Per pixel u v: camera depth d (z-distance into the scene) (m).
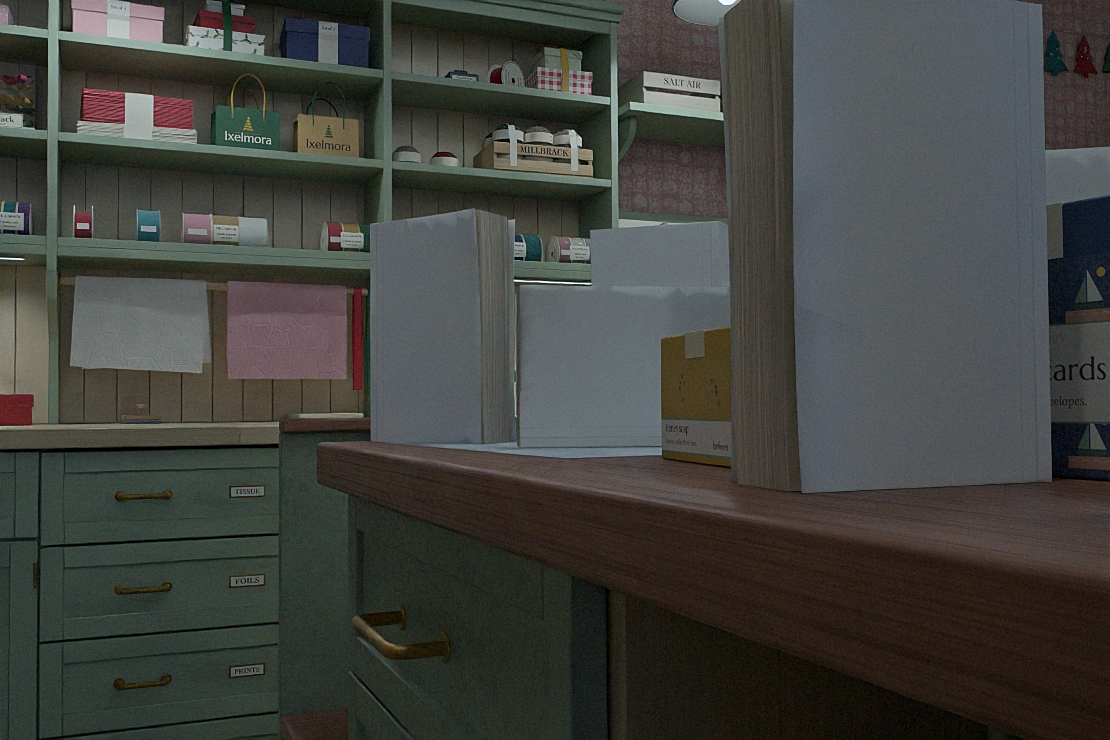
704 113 3.099
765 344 0.359
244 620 2.212
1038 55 0.382
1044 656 0.190
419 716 0.651
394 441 0.818
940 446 0.359
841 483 0.342
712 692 0.452
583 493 0.376
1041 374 0.378
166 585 2.138
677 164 3.380
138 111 2.538
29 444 2.042
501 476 0.455
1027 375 0.375
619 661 0.441
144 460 2.145
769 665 0.464
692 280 0.839
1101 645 0.179
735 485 0.372
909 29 0.360
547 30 3.085
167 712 2.148
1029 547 0.208
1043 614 0.190
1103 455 0.381
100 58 2.586
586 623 0.443
